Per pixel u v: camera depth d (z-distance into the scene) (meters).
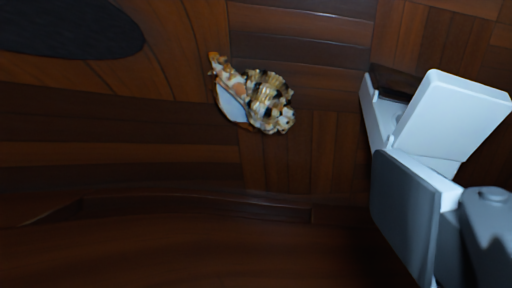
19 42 0.210
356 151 0.342
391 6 0.260
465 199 0.051
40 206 0.263
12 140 0.248
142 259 0.225
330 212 0.368
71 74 0.227
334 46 0.266
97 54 0.213
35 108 0.237
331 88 0.288
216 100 0.235
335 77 0.283
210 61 0.226
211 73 0.228
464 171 0.422
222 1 0.215
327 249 0.301
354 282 0.285
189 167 0.286
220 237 0.255
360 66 0.284
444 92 0.160
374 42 0.275
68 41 0.210
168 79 0.236
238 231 0.269
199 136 0.271
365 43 0.273
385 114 0.230
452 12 0.281
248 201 0.325
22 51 0.211
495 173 0.447
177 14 0.214
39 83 0.229
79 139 0.252
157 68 0.230
